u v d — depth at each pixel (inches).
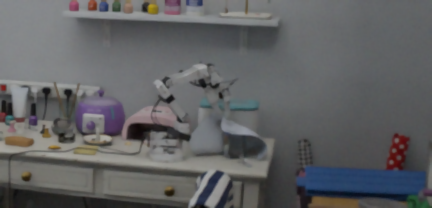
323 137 102.21
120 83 109.81
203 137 92.41
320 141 102.39
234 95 105.19
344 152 101.58
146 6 105.12
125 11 103.83
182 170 88.10
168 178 89.33
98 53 110.26
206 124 93.70
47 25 112.04
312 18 100.86
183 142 90.70
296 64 102.20
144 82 108.76
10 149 94.55
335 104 101.24
